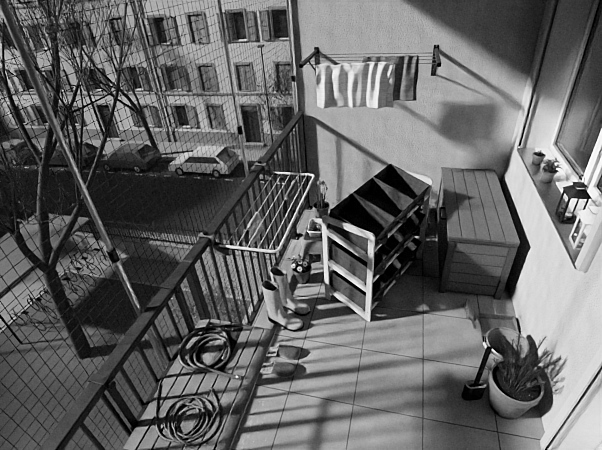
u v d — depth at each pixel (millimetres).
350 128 3427
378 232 2550
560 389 1861
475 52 2824
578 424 1728
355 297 2703
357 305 2737
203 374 1579
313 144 3612
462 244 2586
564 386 1822
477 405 2135
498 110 3017
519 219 2768
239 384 1530
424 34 2844
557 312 1990
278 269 2731
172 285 1617
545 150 2779
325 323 2714
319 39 3056
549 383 1994
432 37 2842
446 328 2600
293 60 3206
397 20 2836
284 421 2143
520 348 1836
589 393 1575
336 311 2800
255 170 2490
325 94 2778
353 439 2033
